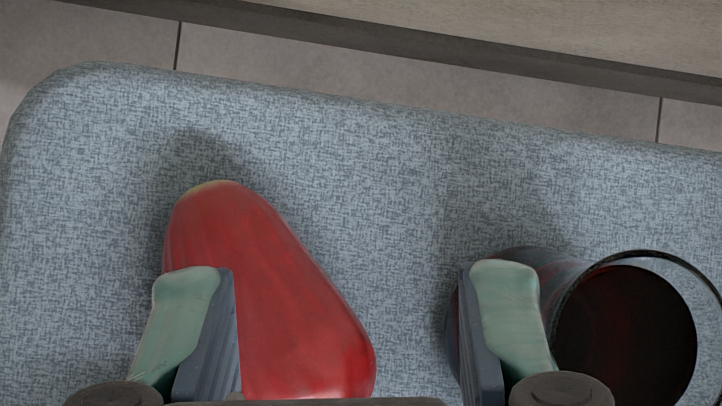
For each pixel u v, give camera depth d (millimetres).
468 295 267
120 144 500
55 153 495
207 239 469
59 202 495
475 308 263
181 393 241
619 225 544
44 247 493
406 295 523
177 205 486
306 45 1426
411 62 1451
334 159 518
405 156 525
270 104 514
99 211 498
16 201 493
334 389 455
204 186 485
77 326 495
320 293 467
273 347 451
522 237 535
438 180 527
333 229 517
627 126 1505
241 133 510
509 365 245
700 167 554
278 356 450
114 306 498
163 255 484
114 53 1381
